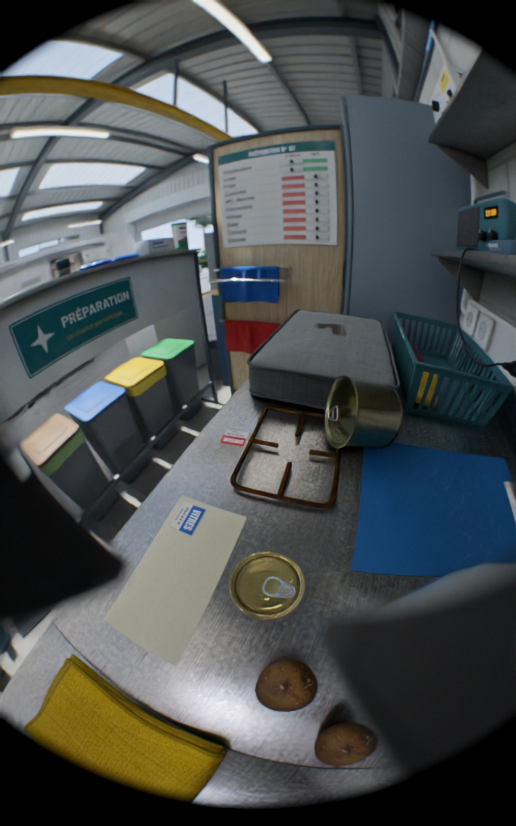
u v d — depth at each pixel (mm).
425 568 185
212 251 1530
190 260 1296
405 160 419
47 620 474
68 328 720
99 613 151
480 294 488
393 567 198
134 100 722
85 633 122
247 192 1010
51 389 2407
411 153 390
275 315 1411
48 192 3213
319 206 939
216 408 1943
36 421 1846
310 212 972
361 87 1091
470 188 363
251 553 237
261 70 1104
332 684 99
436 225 514
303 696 77
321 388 421
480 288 475
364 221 622
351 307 824
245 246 1222
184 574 212
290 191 938
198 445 388
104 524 1056
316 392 429
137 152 3735
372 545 227
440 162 360
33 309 554
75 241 3079
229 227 1173
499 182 217
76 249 3244
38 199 3319
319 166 800
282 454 365
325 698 85
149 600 179
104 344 911
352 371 409
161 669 111
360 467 331
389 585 183
